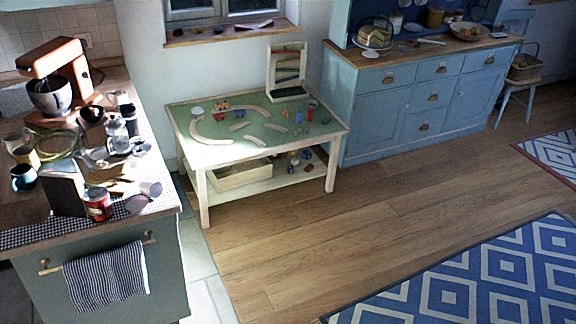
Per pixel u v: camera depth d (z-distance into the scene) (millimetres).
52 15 2333
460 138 3817
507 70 3547
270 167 2964
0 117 2139
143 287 1839
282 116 2917
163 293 2024
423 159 3552
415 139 3576
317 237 2837
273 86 3075
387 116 3265
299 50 3017
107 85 2432
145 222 1721
